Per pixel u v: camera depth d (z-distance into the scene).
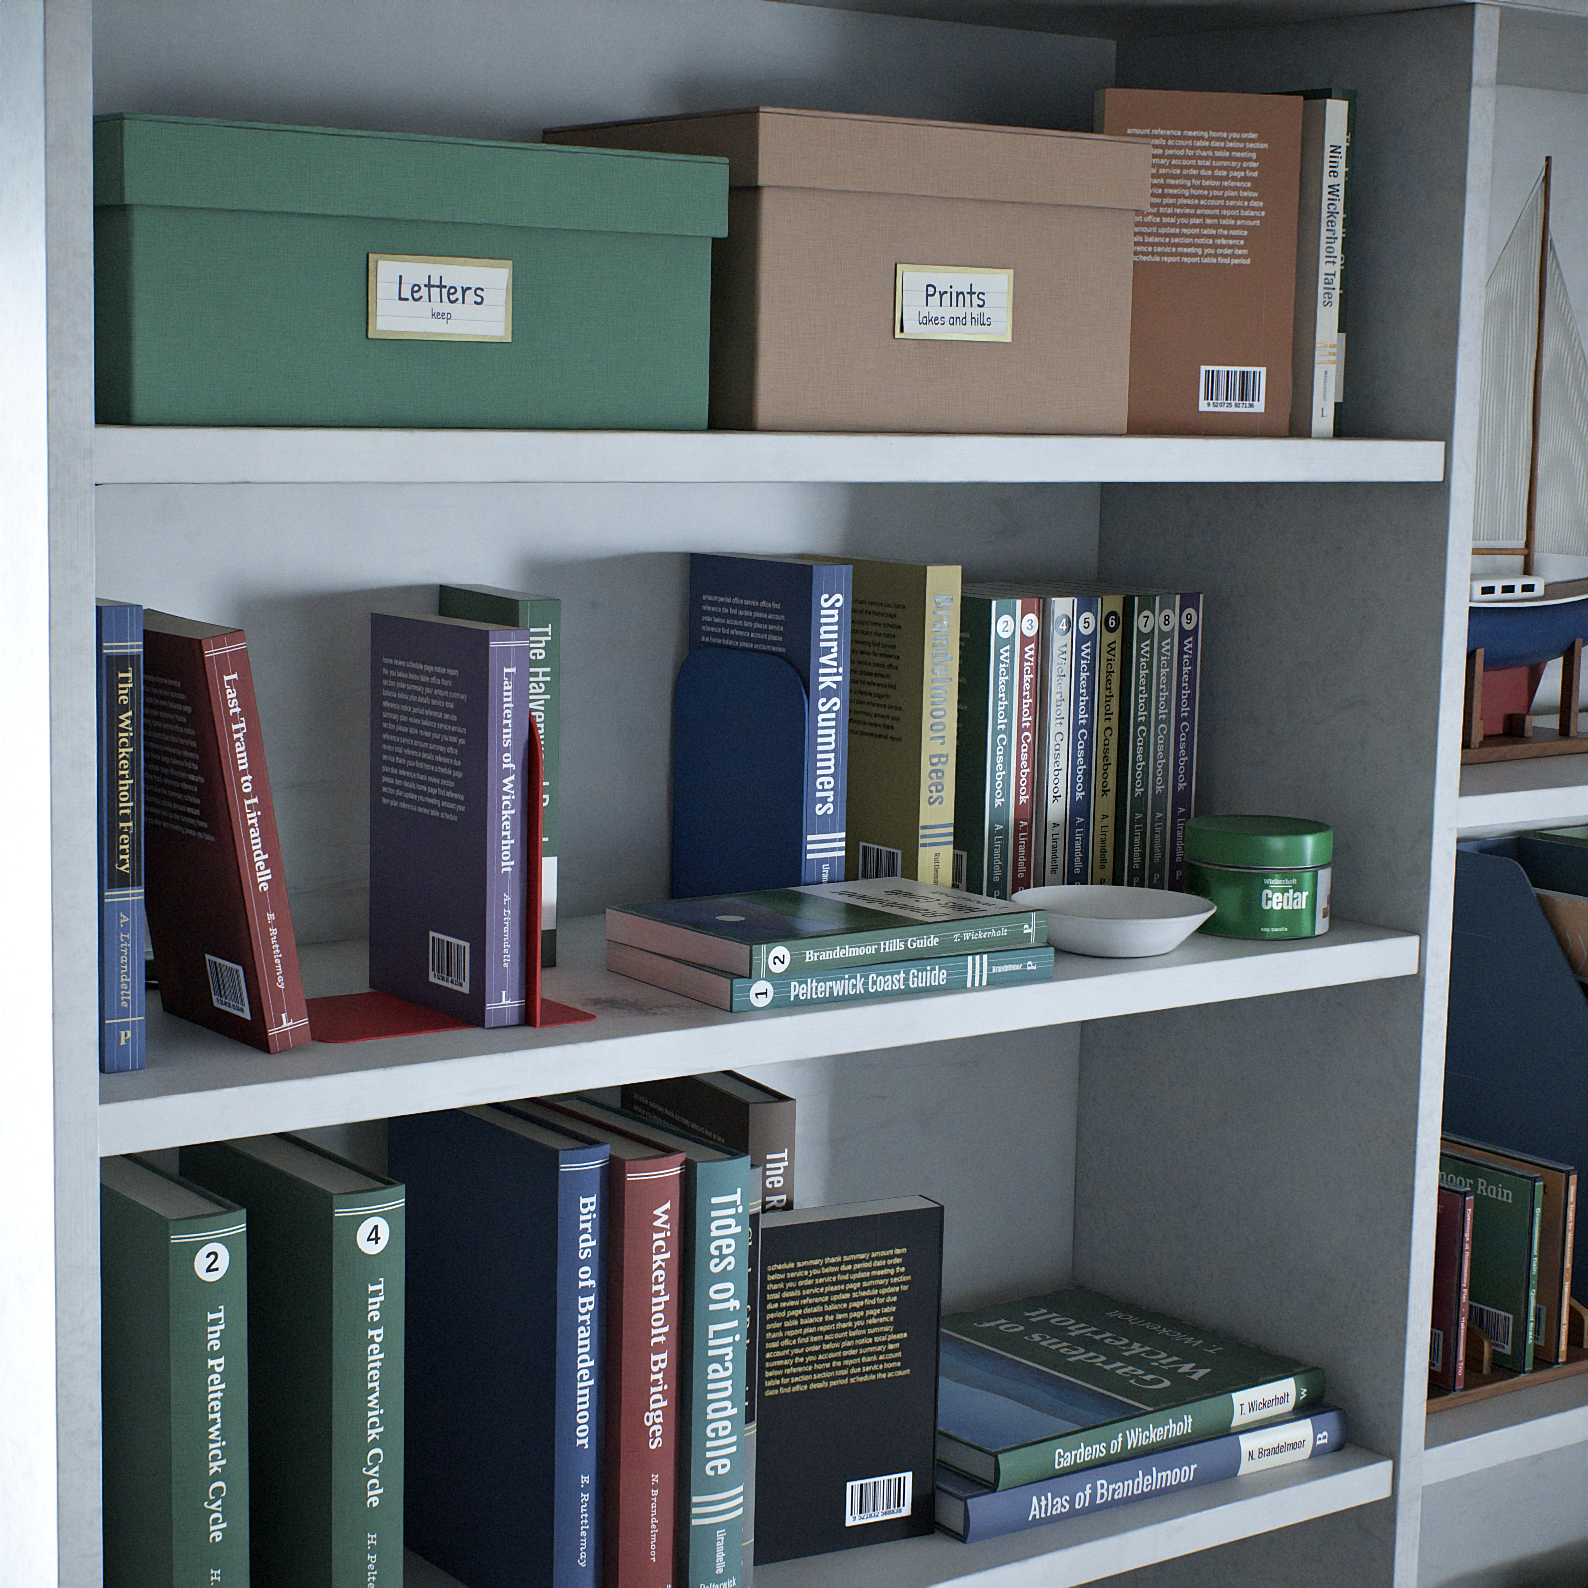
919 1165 1.870
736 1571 1.501
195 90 1.507
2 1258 1.278
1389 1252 1.738
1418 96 1.668
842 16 1.732
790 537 1.755
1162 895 1.677
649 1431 1.467
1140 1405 1.690
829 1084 1.821
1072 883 1.753
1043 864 1.734
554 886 1.548
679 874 1.718
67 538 1.200
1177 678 1.786
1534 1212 1.851
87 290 1.193
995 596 1.715
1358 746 1.733
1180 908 1.660
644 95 1.661
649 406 1.404
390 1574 1.391
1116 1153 1.916
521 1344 1.473
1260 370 1.643
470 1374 1.514
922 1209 1.584
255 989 1.337
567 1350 1.449
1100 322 1.559
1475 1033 2.055
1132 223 1.563
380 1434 1.377
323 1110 1.304
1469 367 1.664
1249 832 1.677
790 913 1.533
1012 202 1.518
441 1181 1.525
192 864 1.359
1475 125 1.644
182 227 1.254
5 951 1.255
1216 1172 1.846
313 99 1.545
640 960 1.519
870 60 1.748
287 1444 1.403
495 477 1.316
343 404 1.308
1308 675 1.760
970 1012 1.513
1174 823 1.799
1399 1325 1.735
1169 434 1.640
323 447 1.266
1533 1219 1.851
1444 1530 2.208
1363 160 1.703
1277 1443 1.721
